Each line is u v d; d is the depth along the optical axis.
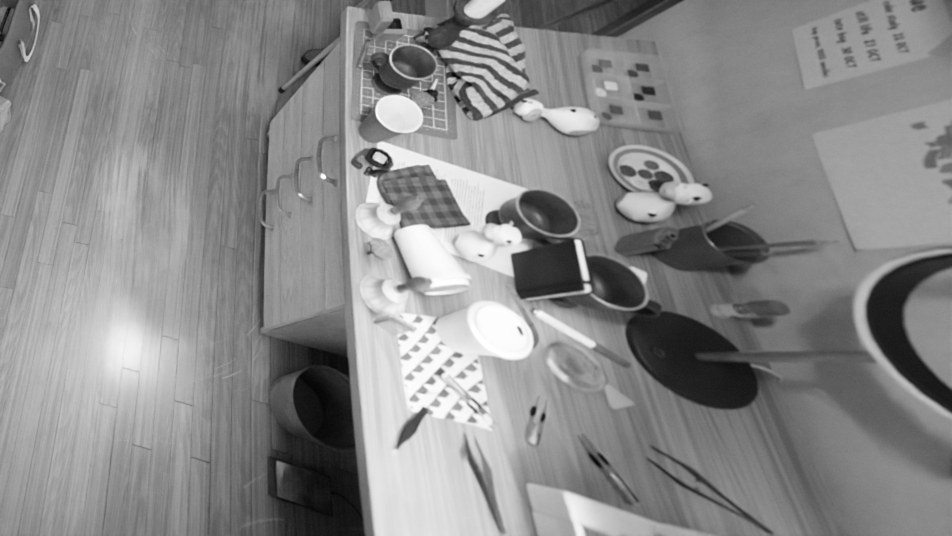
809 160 1.257
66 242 2.027
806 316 1.221
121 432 1.787
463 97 1.410
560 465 1.141
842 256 1.195
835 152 1.226
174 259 2.012
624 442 1.163
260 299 1.964
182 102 2.289
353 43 1.524
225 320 1.931
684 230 1.268
